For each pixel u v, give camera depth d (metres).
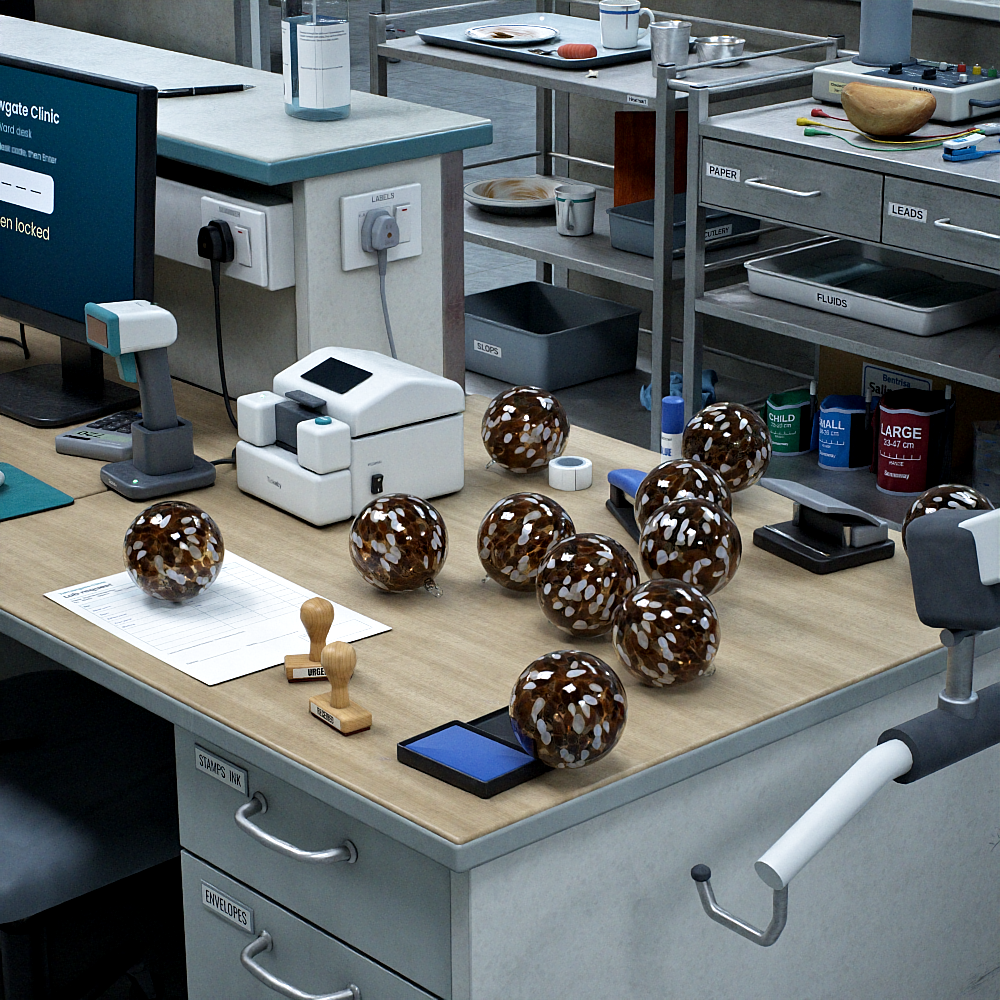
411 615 2.523
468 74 9.452
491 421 2.882
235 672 2.388
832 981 2.483
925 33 4.628
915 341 4.115
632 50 4.842
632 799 2.201
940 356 4.035
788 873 2.048
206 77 3.387
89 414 3.113
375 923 2.229
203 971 2.467
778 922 2.075
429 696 2.339
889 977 2.547
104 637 2.474
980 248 3.888
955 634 2.135
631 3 4.881
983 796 2.579
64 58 3.528
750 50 4.952
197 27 9.428
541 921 2.176
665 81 4.392
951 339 4.125
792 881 2.400
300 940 2.325
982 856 2.605
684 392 4.435
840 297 4.240
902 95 4.085
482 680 2.373
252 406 2.806
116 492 2.869
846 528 2.639
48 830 2.689
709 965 2.347
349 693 2.346
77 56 3.542
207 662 2.412
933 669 2.450
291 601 2.558
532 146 8.238
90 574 2.632
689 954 2.323
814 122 4.223
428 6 10.977
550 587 2.427
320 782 2.197
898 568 2.638
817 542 2.665
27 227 3.077
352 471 2.755
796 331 4.209
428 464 2.813
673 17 4.959
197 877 2.436
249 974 2.405
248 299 3.126
